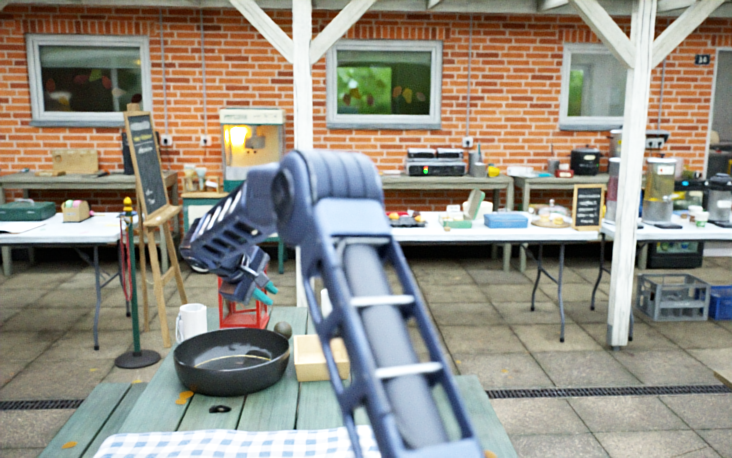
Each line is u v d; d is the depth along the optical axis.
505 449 2.056
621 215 3.877
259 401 1.717
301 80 3.575
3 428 3.030
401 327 0.652
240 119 5.535
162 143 5.956
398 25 5.956
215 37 5.861
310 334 2.211
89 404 2.328
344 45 6.011
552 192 6.363
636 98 3.729
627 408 3.292
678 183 5.875
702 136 6.364
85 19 5.753
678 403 3.354
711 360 3.919
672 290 4.893
